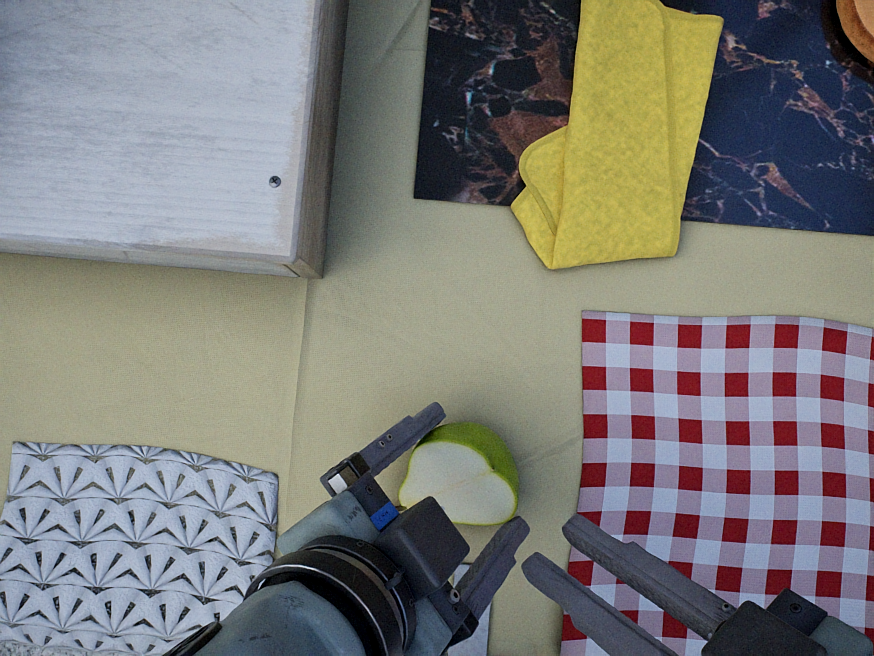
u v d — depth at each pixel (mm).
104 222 397
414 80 535
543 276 525
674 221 512
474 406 520
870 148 528
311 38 403
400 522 356
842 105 530
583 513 513
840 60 532
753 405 518
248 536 512
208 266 508
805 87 530
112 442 519
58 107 401
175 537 515
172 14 404
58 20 404
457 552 367
